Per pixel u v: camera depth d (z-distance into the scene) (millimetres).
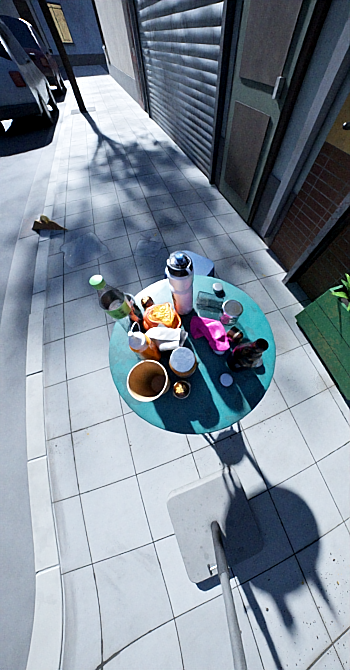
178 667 596
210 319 538
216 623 647
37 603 657
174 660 603
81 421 1035
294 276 1460
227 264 1626
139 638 624
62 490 872
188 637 628
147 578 717
